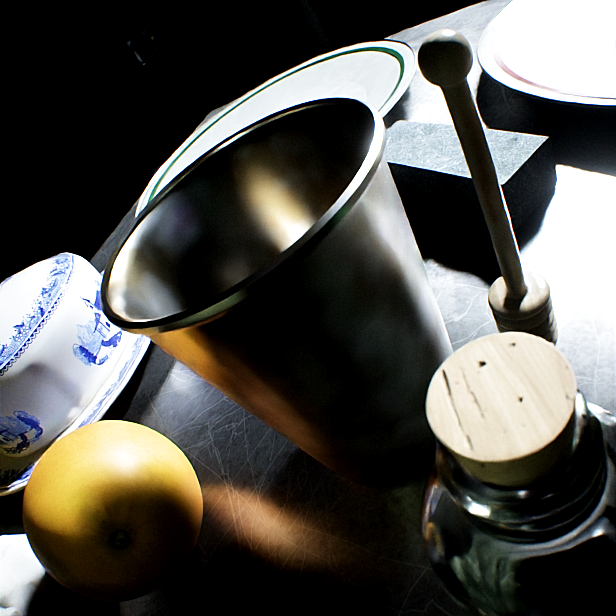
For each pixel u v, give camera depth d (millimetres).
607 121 211
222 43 1701
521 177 185
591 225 177
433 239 221
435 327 122
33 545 133
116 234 471
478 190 117
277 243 154
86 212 3371
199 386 238
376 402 113
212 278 146
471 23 380
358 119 106
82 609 179
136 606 168
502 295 146
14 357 237
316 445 128
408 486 149
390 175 100
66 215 3309
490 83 292
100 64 3397
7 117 3308
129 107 2100
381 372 108
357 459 133
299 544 154
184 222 138
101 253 457
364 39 3250
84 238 3742
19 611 155
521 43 284
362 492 156
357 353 100
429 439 136
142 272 124
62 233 3364
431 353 121
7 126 3019
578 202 189
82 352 262
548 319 146
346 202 79
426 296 116
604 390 135
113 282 114
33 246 2873
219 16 1662
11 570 164
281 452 184
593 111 222
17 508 250
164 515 138
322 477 167
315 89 439
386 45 386
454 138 221
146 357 282
